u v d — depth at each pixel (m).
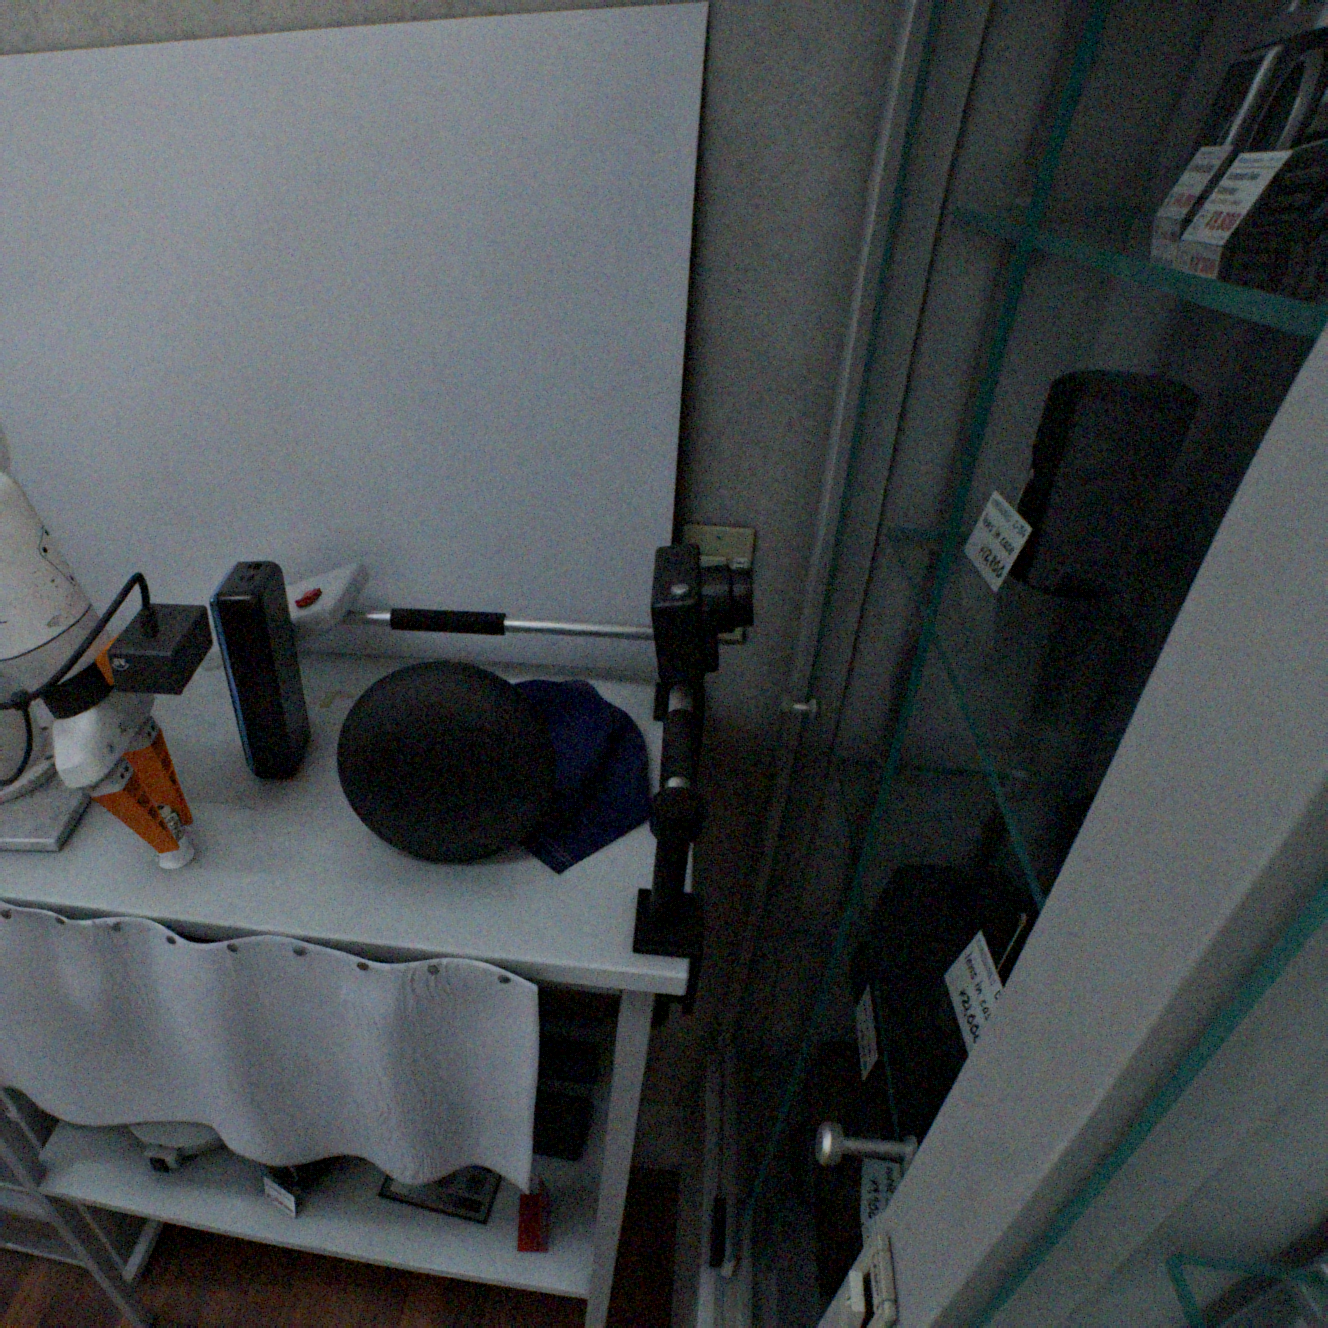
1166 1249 0.302
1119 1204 0.276
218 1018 0.702
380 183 0.704
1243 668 0.197
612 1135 0.781
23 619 0.554
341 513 0.881
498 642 0.930
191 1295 1.497
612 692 0.890
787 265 0.700
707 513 0.850
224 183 0.723
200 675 0.952
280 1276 1.522
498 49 0.637
